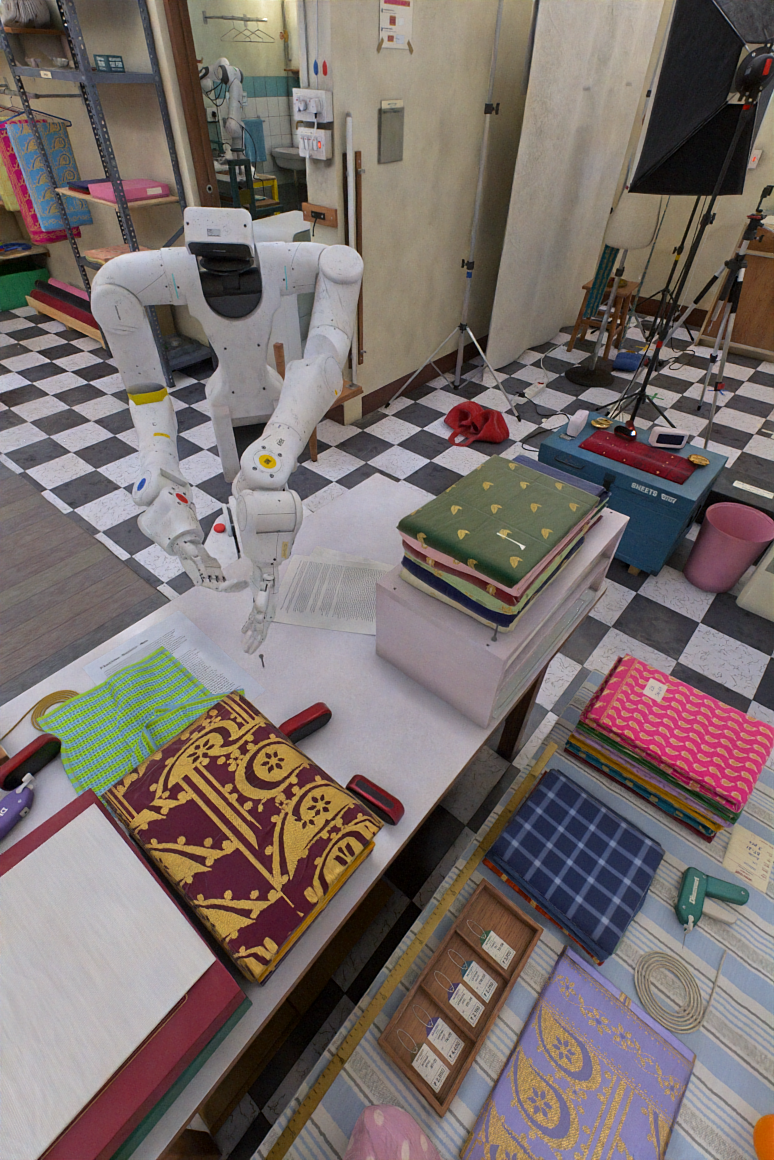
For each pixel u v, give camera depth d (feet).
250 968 2.022
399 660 3.410
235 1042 2.167
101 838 2.315
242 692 3.327
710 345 13.718
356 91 7.552
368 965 4.313
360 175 8.179
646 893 3.228
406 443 10.165
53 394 11.357
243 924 2.110
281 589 3.984
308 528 4.513
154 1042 1.873
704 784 3.355
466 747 3.093
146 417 4.105
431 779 2.953
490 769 5.505
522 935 3.157
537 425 10.738
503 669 2.806
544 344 13.803
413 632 3.137
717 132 7.305
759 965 3.117
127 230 9.714
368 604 3.887
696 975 3.066
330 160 7.835
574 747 3.912
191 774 2.506
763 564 6.771
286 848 2.296
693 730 3.592
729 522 7.383
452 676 3.108
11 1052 1.835
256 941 2.073
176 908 2.139
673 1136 2.621
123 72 8.920
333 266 3.752
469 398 11.556
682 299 14.721
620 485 7.033
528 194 10.170
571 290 13.762
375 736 3.134
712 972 3.078
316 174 8.105
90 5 9.329
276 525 2.973
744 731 3.590
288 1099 3.770
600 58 9.974
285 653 3.561
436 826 5.090
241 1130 3.664
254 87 18.274
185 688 3.342
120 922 2.102
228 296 3.768
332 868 2.250
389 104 8.029
